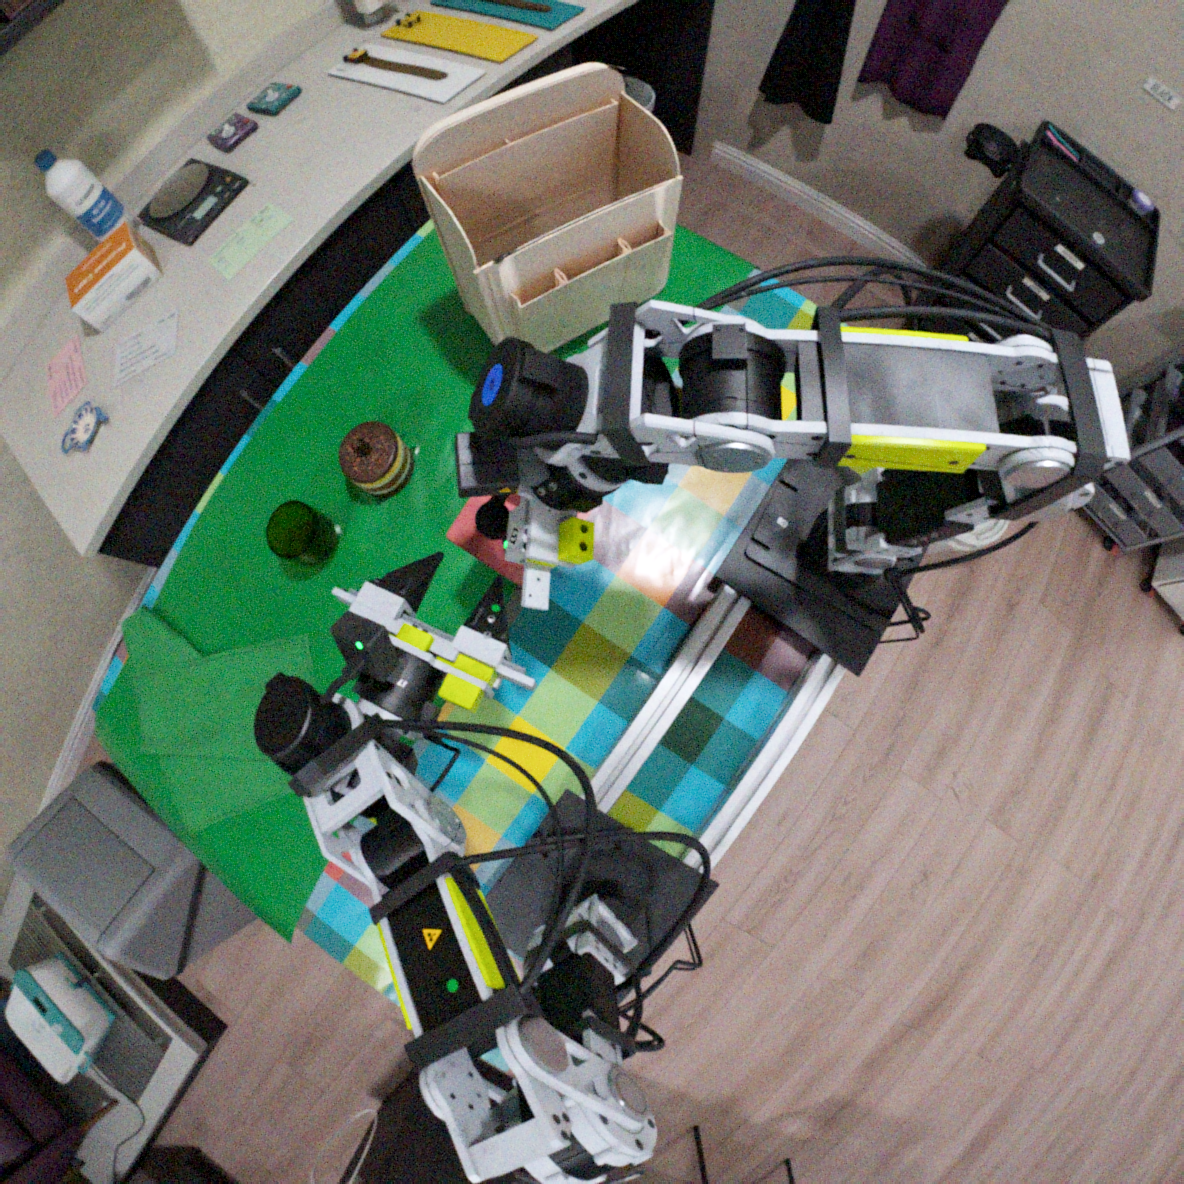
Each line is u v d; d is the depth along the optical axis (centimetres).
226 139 78.4
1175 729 146.8
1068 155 85.9
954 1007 134.7
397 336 80.3
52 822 73.7
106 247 67.3
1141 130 75.8
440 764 71.0
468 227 61.9
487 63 82.1
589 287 65.8
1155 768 144.9
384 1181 75.9
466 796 70.4
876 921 141.2
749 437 28.8
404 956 31.0
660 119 170.9
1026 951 136.7
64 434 69.4
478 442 39.3
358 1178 81.0
